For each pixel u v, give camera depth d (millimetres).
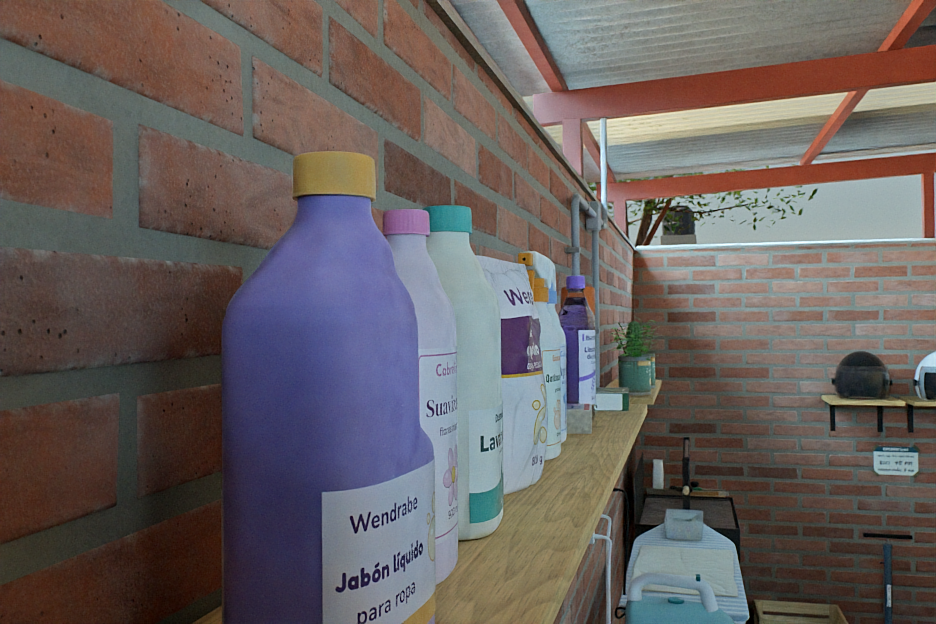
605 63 2700
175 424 497
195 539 518
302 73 671
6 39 379
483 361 692
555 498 851
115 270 445
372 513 405
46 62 403
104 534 439
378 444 410
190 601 512
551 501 837
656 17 2301
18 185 383
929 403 4005
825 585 4388
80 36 421
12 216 382
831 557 4383
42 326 394
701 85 2699
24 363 383
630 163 4410
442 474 574
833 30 2526
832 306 4394
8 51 380
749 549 4484
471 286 696
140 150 470
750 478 4485
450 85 1081
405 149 914
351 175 440
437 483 568
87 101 430
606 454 1124
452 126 1090
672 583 2199
